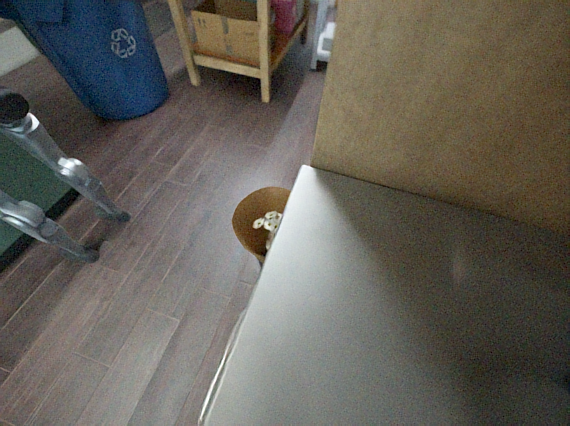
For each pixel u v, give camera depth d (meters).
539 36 0.167
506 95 0.200
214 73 2.112
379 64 0.210
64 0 1.145
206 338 0.997
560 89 0.186
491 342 0.221
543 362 0.215
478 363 0.212
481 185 0.276
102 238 1.213
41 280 1.086
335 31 0.200
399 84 0.218
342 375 0.201
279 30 2.053
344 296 0.237
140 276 1.120
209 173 1.484
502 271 0.261
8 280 1.079
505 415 0.193
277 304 0.229
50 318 1.005
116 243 1.202
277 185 1.462
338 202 0.300
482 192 0.283
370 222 0.286
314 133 1.745
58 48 1.313
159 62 1.808
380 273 0.252
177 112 1.790
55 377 0.901
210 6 1.804
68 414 0.846
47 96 1.810
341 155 0.302
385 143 0.270
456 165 0.265
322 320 0.224
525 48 0.174
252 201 0.816
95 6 1.222
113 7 1.280
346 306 0.232
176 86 1.973
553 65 0.177
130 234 1.233
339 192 0.308
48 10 1.155
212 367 0.943
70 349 0.950
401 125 0.248
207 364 0.948
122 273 1.126
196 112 1.803
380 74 0.216
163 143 1.605
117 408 0.862
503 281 0.255
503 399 0.198
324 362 0.206
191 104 1.853
